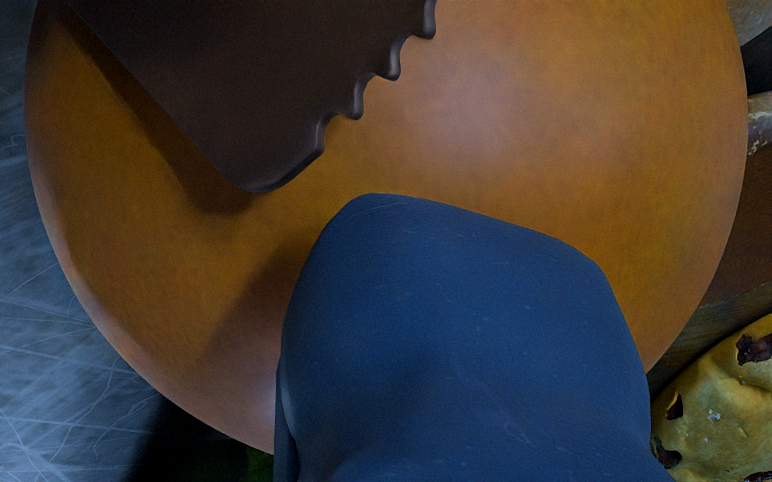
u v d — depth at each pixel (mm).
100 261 116
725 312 335
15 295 205
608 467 62
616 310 81
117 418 251
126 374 239
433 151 102
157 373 123
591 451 63
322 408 70
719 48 118
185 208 107
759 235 254
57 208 120
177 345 116
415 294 73
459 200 102
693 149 113
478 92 102
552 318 75
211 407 122
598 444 64
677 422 353
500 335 72
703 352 352
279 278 106
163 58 100
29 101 123
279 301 107
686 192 113
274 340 109
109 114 110
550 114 103
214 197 106
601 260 109
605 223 107
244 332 110
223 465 253
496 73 102
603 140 105
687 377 352
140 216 110
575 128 104
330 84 89
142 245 111
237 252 106
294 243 104
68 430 247
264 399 115
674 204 112
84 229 116
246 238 105
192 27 99
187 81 97
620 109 106
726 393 343
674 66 110
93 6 106
